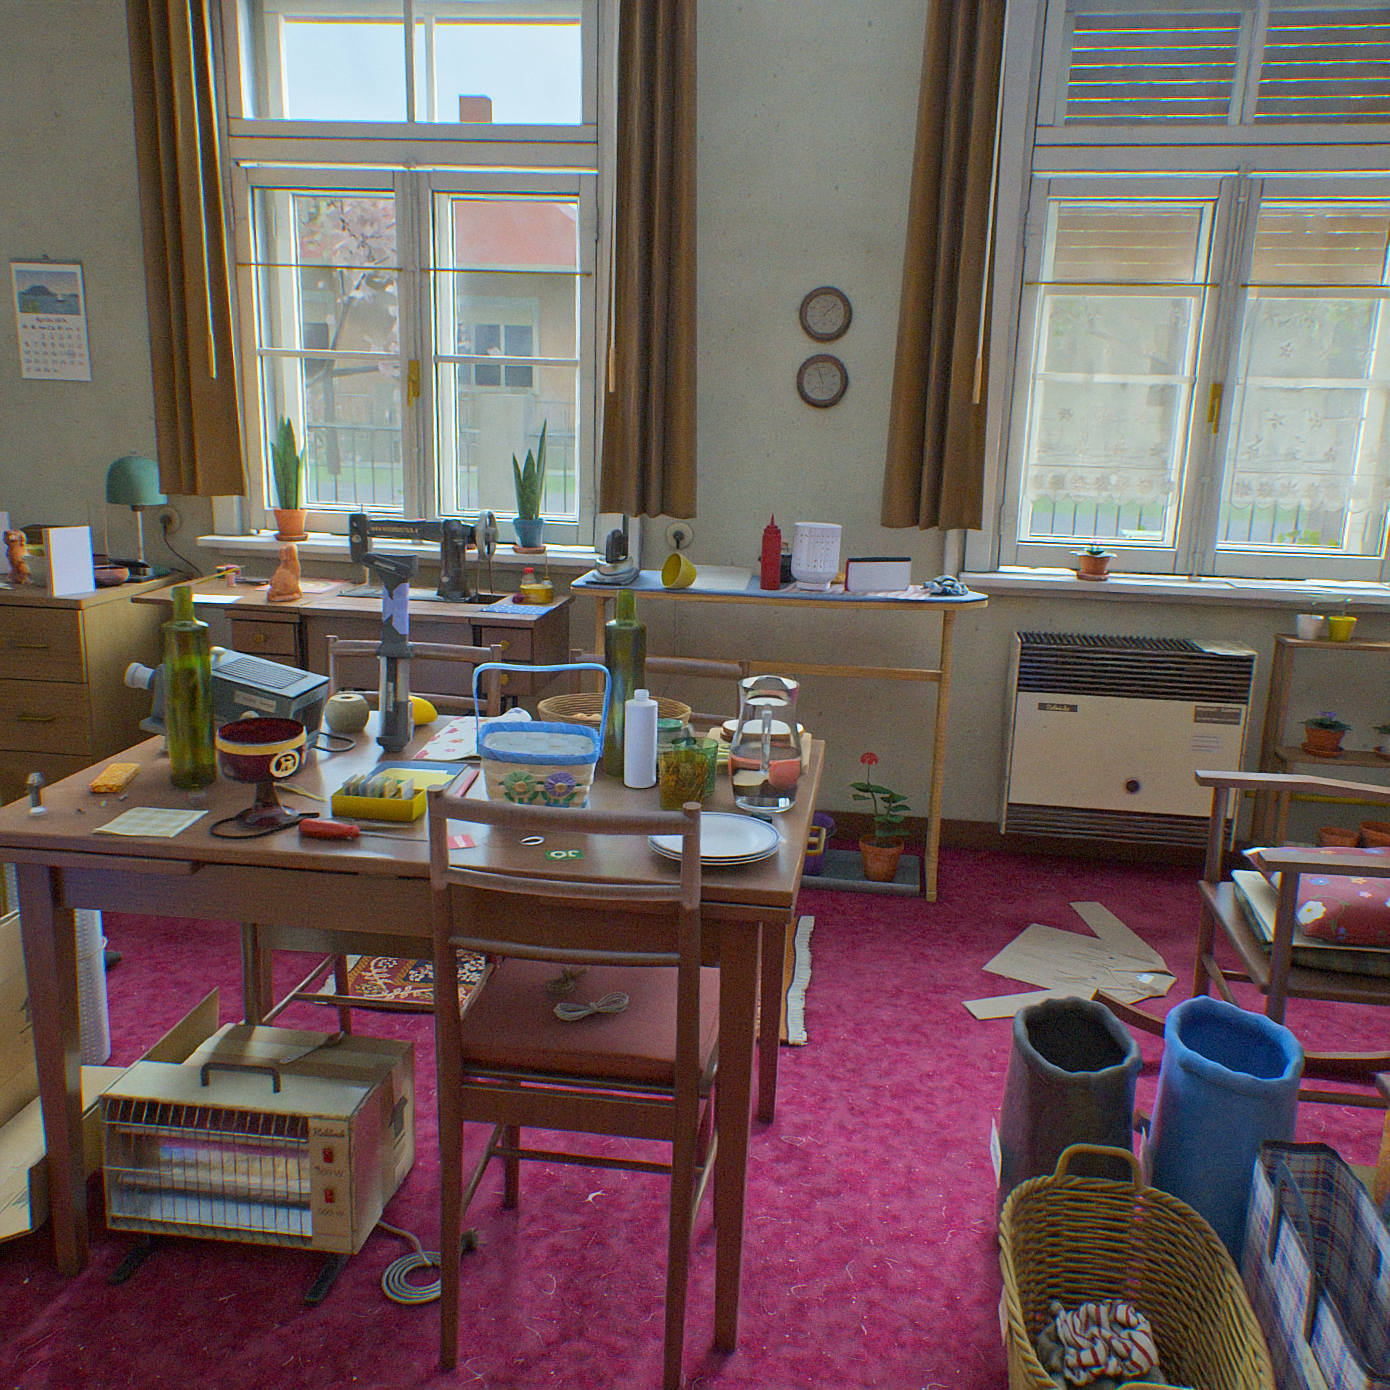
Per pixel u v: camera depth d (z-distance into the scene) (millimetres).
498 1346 2029
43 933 2019
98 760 3954
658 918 1896
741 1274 2204
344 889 1953
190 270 3925
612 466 3976
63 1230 2146
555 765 1996
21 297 4287
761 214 3932
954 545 4022
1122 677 3904
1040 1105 2132
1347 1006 3254
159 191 3936
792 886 1810
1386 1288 1805
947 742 4209
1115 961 3436
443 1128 1928
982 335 3757
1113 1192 2054
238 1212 2199
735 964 1878
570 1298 2136
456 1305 1972
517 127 4006
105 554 4342
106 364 4306
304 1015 3035
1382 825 3870
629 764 2214
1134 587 3930
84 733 3902
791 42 3818
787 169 3894
